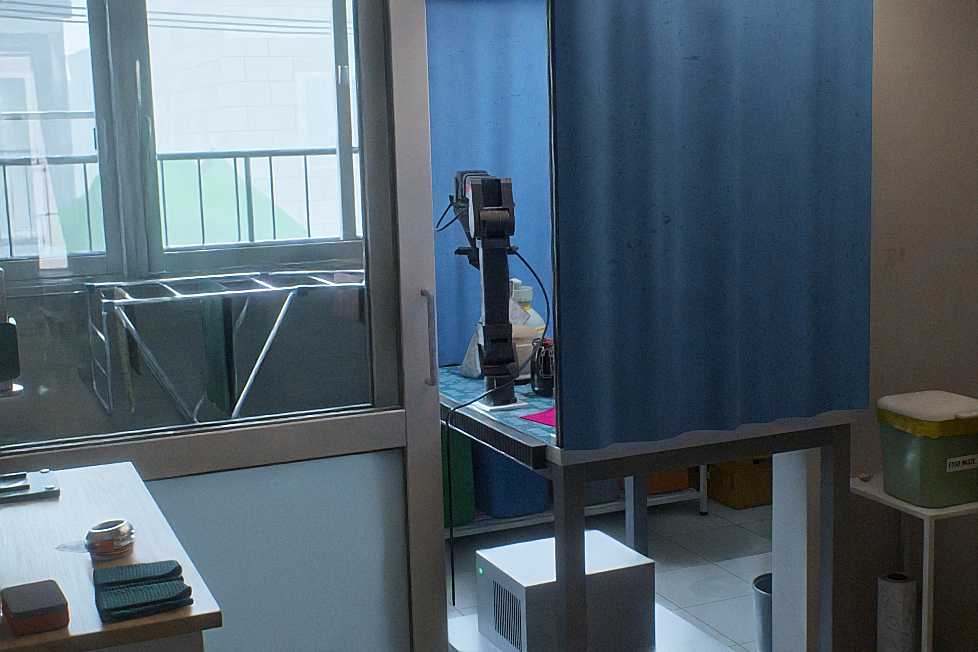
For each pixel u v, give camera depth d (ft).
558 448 7.490
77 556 5.824
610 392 7.492
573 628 7.687
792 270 7.942
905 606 9.582
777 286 7.924
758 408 7.933
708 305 7.703
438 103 9.912
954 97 9.827
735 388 7.777
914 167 9.759
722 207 7.602
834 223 8.053
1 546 6.003
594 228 7.266
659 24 7.288
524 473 14.544
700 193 7.600
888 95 9.580
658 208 7.416
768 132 7.700
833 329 8.161
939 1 9.659
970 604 10.535
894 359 9.911
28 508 6.613
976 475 9.040
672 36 7.349
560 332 7.371
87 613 5.118
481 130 10.099
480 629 10.069
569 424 7.402
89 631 4.930
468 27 9.946
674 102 7.412
